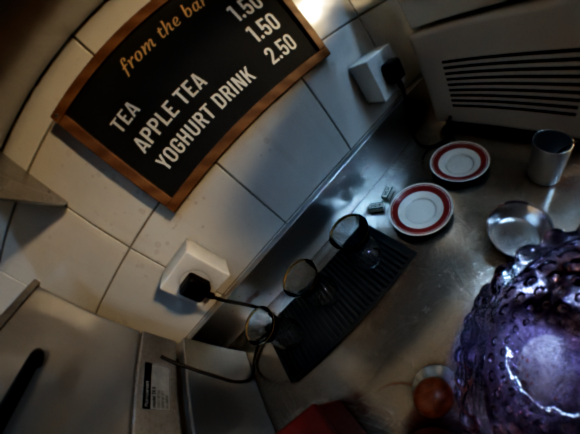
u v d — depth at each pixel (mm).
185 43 178
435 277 237
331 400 222
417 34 234
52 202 157
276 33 219
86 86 143
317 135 330
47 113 133
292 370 277
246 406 245
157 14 145
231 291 360
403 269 273
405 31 309
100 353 155
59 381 95
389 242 316
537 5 82
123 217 237
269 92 251
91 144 170
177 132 224
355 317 275
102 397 118
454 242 242
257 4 188
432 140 370
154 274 291
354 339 262
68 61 123
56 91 130
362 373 224
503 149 243
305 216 364
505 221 197
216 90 223
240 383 275
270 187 331
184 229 290
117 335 193
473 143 278
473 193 254
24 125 120
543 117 166
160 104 199
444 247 250
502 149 244
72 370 113
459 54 209
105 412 108
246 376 308
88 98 150
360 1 245
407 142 415
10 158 121
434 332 199
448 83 270
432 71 275
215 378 258
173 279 259
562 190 149
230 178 294
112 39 132
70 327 144
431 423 136
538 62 124
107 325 191
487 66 188
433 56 248
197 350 283
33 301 121
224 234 325
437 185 294
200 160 253
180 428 152
